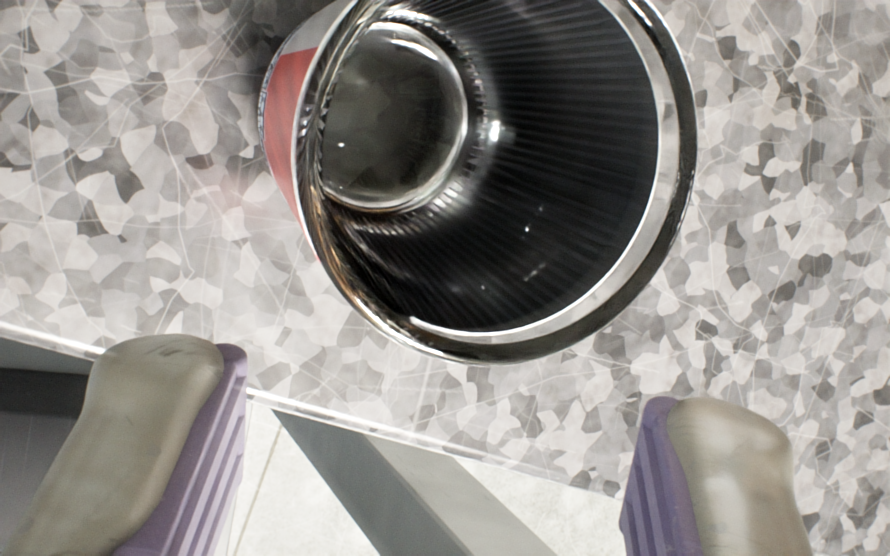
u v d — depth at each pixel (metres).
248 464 1.162
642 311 0.226
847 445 0.249
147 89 0.188
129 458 0.100
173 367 0.111
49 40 0.182
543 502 1.283
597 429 0.228
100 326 0.192
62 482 0.099
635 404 0.230
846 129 0.234
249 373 0.202
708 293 0.230
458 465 0.575
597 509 1.307
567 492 1.290
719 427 0.113
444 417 0.216
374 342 0.209
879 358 0.248
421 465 0.564
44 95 0.183
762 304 0.235
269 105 0.171
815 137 0.232
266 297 0.201
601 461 0.229
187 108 0.191
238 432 0.117
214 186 0.194
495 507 0.526
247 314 0.200
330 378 0.207
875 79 0.234
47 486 0.099
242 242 0.198
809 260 0.237
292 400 0.206
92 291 0.191
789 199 0.233
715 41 0.221
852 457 0.250
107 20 0.184
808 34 0.227
